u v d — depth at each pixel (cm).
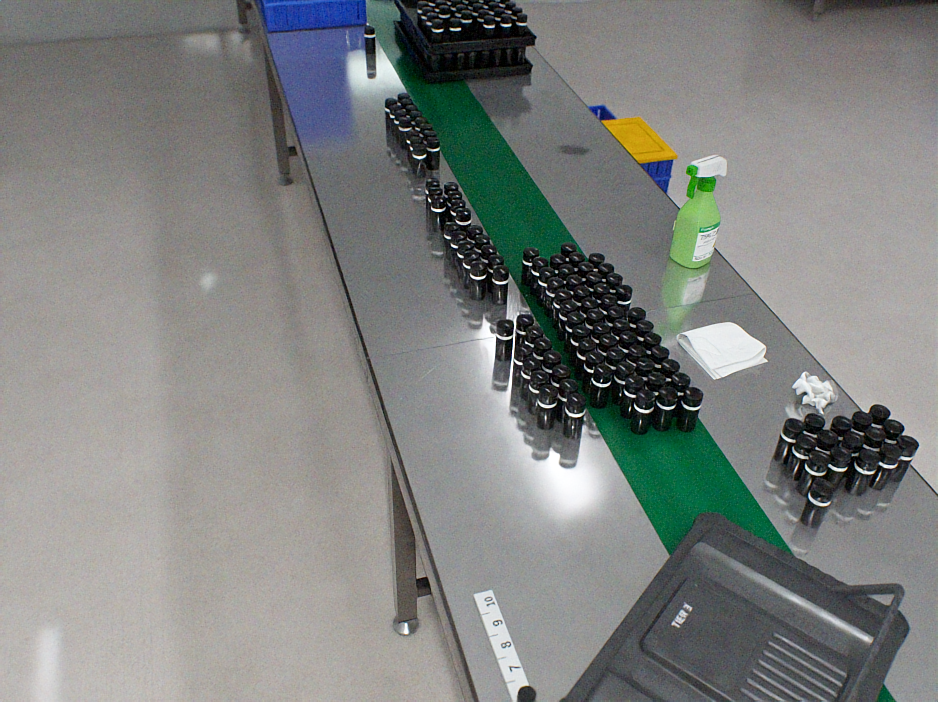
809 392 141.3
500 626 109.7
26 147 371.2
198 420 251.0
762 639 103.6
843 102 431.6
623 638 106.0
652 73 451.8
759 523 124.1
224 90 420.3
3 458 237.8
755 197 357.8
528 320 146.8
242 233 325.9
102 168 359.6
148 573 211.2
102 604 204.3
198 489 231.6
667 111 417.6
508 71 239.8
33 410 252.0
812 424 129.8
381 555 217.3
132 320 284.7
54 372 264.6
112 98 409.9
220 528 222.1
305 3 257.8
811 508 121.8
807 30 506.4
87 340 276.4
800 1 544.8
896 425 130.2
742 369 149.5
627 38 488.1
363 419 253.4
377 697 189.0
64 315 285.6
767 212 349.1
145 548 216.7
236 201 343.1
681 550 116.2
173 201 341.6
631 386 135.0
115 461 238.2
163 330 281.3
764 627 104.8
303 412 254.8
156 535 219.8
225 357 272.2
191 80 427.9
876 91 443.0
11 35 455.0
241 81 428.8
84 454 239.8
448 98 228.7
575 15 513.5
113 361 269.2
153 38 467.1
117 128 387.0
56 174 354.7
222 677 191.4
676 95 431.9
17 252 312.0
